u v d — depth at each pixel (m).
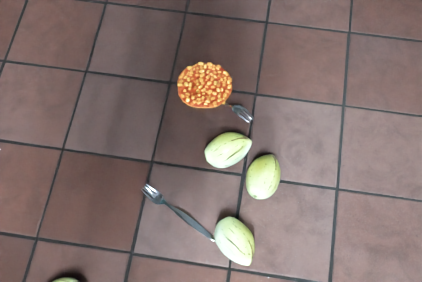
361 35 1.364
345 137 1.252
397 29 1.369
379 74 1.318
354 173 1.216
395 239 1.155
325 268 1.133
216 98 1.279
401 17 1.383
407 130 1.257
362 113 1.276
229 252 1.093
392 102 1.287
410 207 1.183
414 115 1.274
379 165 1.223
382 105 1.284
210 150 1.176
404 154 1.233
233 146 1.169
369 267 1.132
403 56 1.338
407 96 1.292
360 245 1.151
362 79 1.313
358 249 1.148
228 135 1.181
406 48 1.347
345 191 1.201
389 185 1.204
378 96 1.294
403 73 1.318
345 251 1.146
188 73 1.310
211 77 1.301
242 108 1.263
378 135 1.253
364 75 1.317
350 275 1.126
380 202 1.189
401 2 1.402
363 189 1.201
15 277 1.134
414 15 1.385
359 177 1.213
